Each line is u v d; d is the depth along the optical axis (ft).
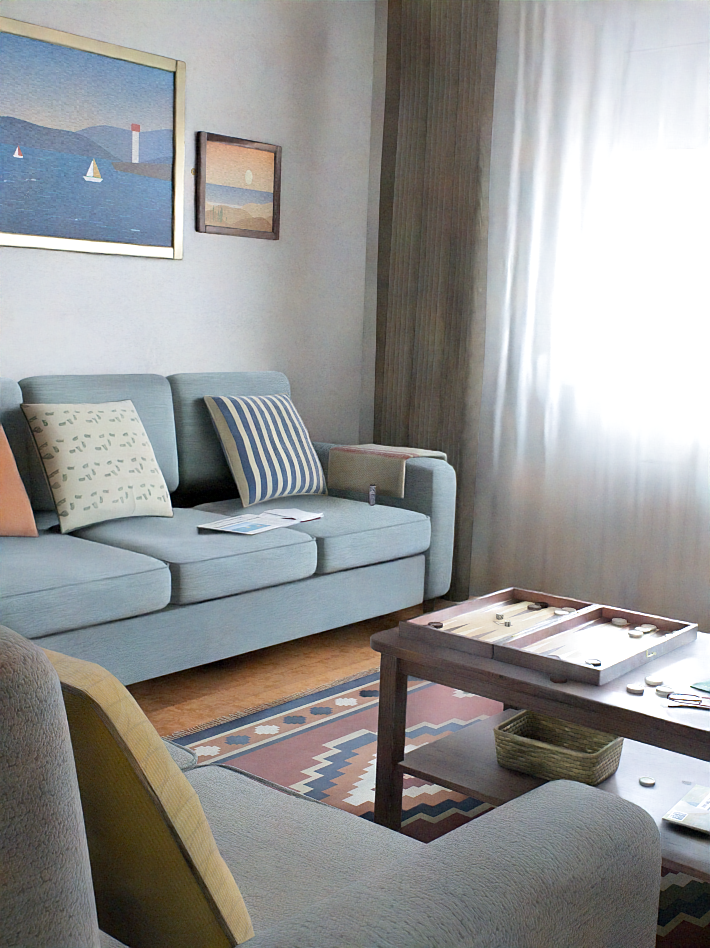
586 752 8.288
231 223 14.278
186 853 3.317
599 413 13.533
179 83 13.337
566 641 8.016
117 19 12.703
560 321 13.721
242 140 14.182
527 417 14.078
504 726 8.224
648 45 12.721
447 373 14.389
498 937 3.301
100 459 11.352
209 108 13.850
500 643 7.603
